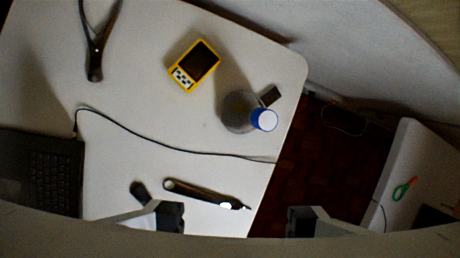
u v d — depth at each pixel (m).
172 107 0.569
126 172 0.560
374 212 0.819
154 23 0.529
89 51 0.499
